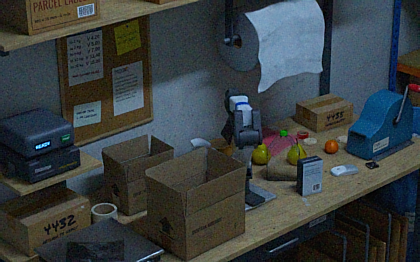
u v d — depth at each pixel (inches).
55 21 117.67
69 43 134.80
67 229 132.10
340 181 147.29
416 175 169.26
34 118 128.53
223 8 152.71
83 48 136.65
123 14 123.08
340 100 167.09
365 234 163.05
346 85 179.28
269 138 161.44
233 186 129.00
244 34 144.96
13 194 136.78
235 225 131.93
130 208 138.12
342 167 149.77
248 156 136.19
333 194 143.54
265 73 144.18
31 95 133.70
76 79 137.48
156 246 126.92
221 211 129.06
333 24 171.55
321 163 142.30
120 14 123.10
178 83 151.22
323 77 172.26
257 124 131.46
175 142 154.68
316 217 138.92
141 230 134.82
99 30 137.54
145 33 143.30
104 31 138.20
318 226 143.58
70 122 127.50
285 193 144.06
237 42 148.08
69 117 138.73
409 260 176.05
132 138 148.38
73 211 131.92
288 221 136.46
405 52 188.35
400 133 157.34
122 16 122.63
